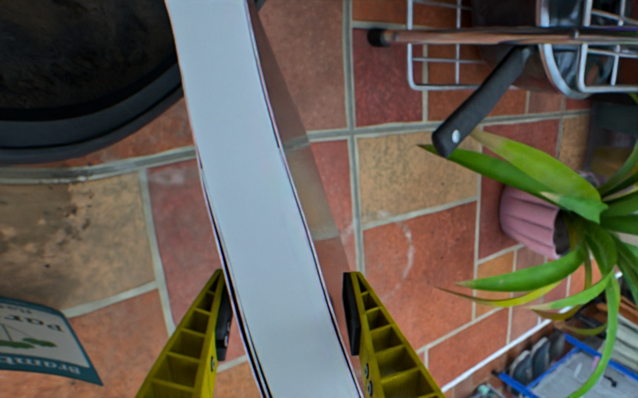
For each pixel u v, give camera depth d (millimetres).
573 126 930
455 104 668
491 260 849
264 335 126
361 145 569
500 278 561
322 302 130
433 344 793
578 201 520
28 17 224
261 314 126
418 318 742
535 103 812
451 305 797
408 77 539
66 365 294
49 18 227
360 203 594
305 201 145
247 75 121
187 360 101
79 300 376
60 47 231
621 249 728
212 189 121
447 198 711
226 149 121
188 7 115
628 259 738
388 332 130
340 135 546
